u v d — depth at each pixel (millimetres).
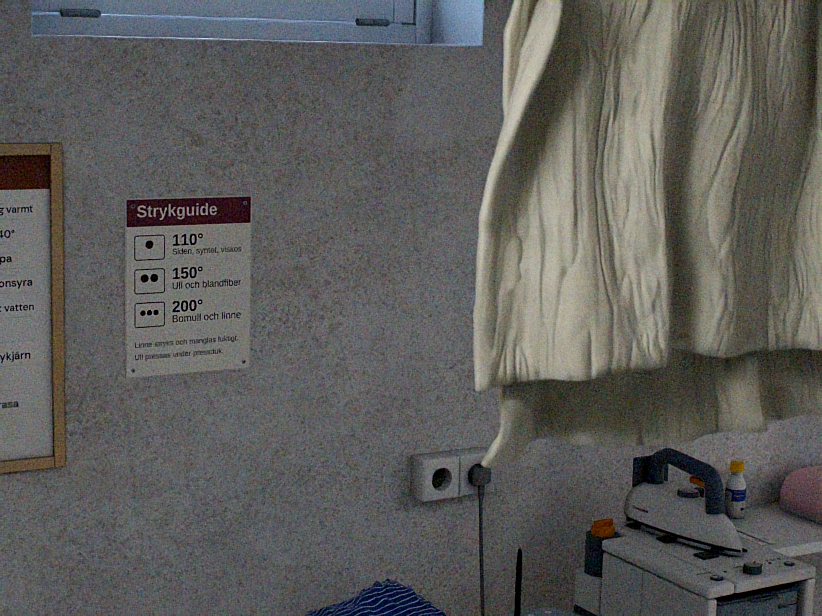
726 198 1084
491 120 2739
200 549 2582
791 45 1111
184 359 2513
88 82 2367
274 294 2579
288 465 2641
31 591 2445
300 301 2605
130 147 2416
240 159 2512
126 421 2482
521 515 2904
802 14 1115
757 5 1091
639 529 2822
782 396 1204
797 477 3158
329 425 2669
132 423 2488
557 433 1129
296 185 2569
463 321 2774
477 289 1014
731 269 1097
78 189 2384
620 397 1121
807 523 3083
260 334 2577
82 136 2375
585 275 1026
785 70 1111
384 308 2688
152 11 2581
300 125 2556
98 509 2481
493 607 2905
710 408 1151
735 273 1101
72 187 2379
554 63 1009
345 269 2639
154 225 2453
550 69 1008
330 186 2600
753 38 1088
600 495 2992
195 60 2447
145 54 2405
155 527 2535
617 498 3014
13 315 2356
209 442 2561
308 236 2594
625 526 2838
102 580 2502
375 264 2666
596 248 1031
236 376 2567
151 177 2441
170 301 2486
